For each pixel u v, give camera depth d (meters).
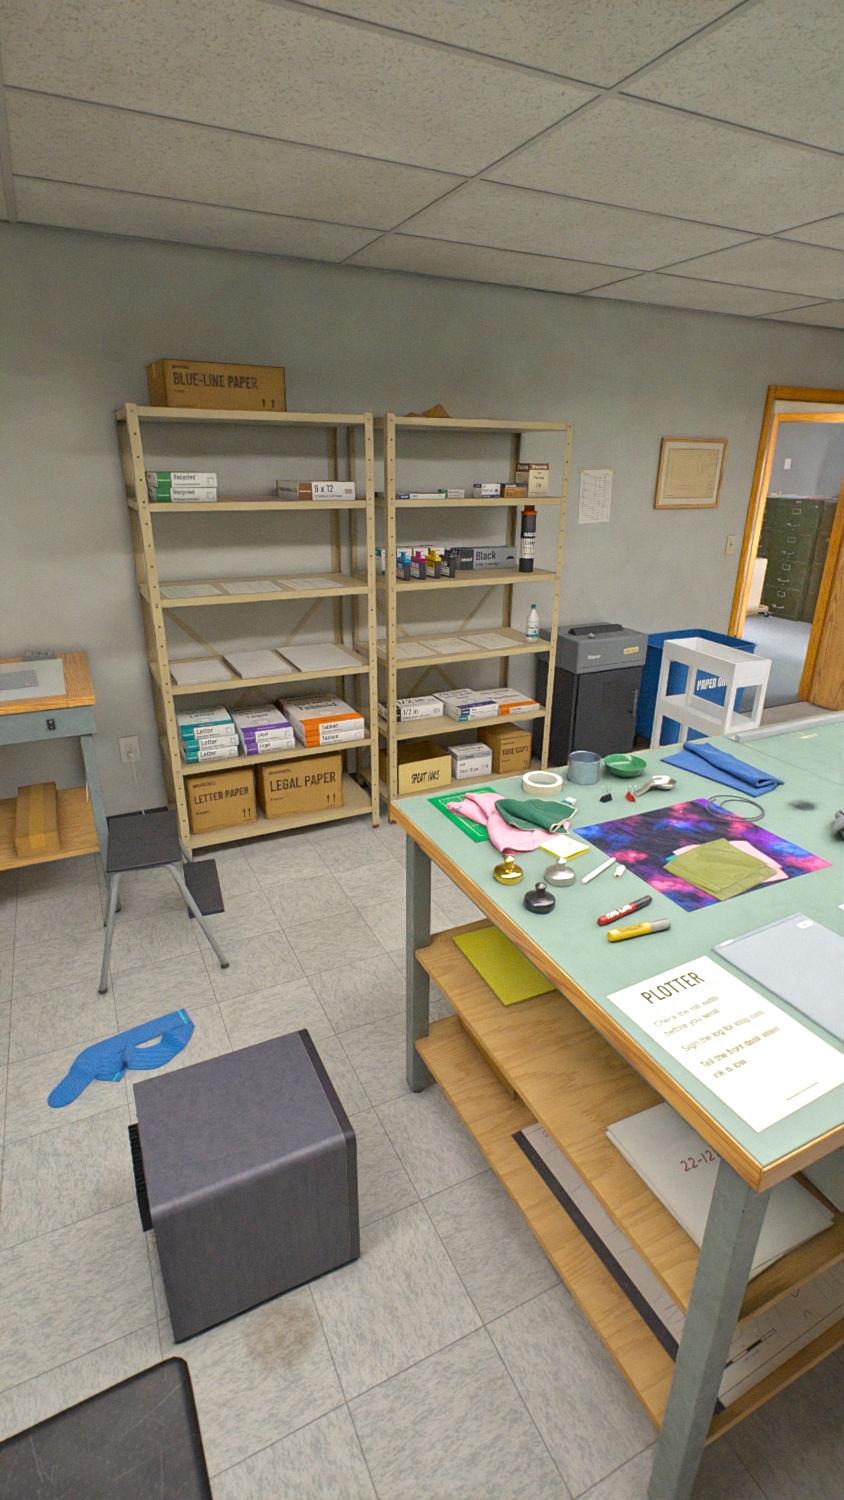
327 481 3.024
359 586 3.118
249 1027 2.301
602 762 2.021
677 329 3.899
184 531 3.153
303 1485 1.275
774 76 1.543
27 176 2.137
